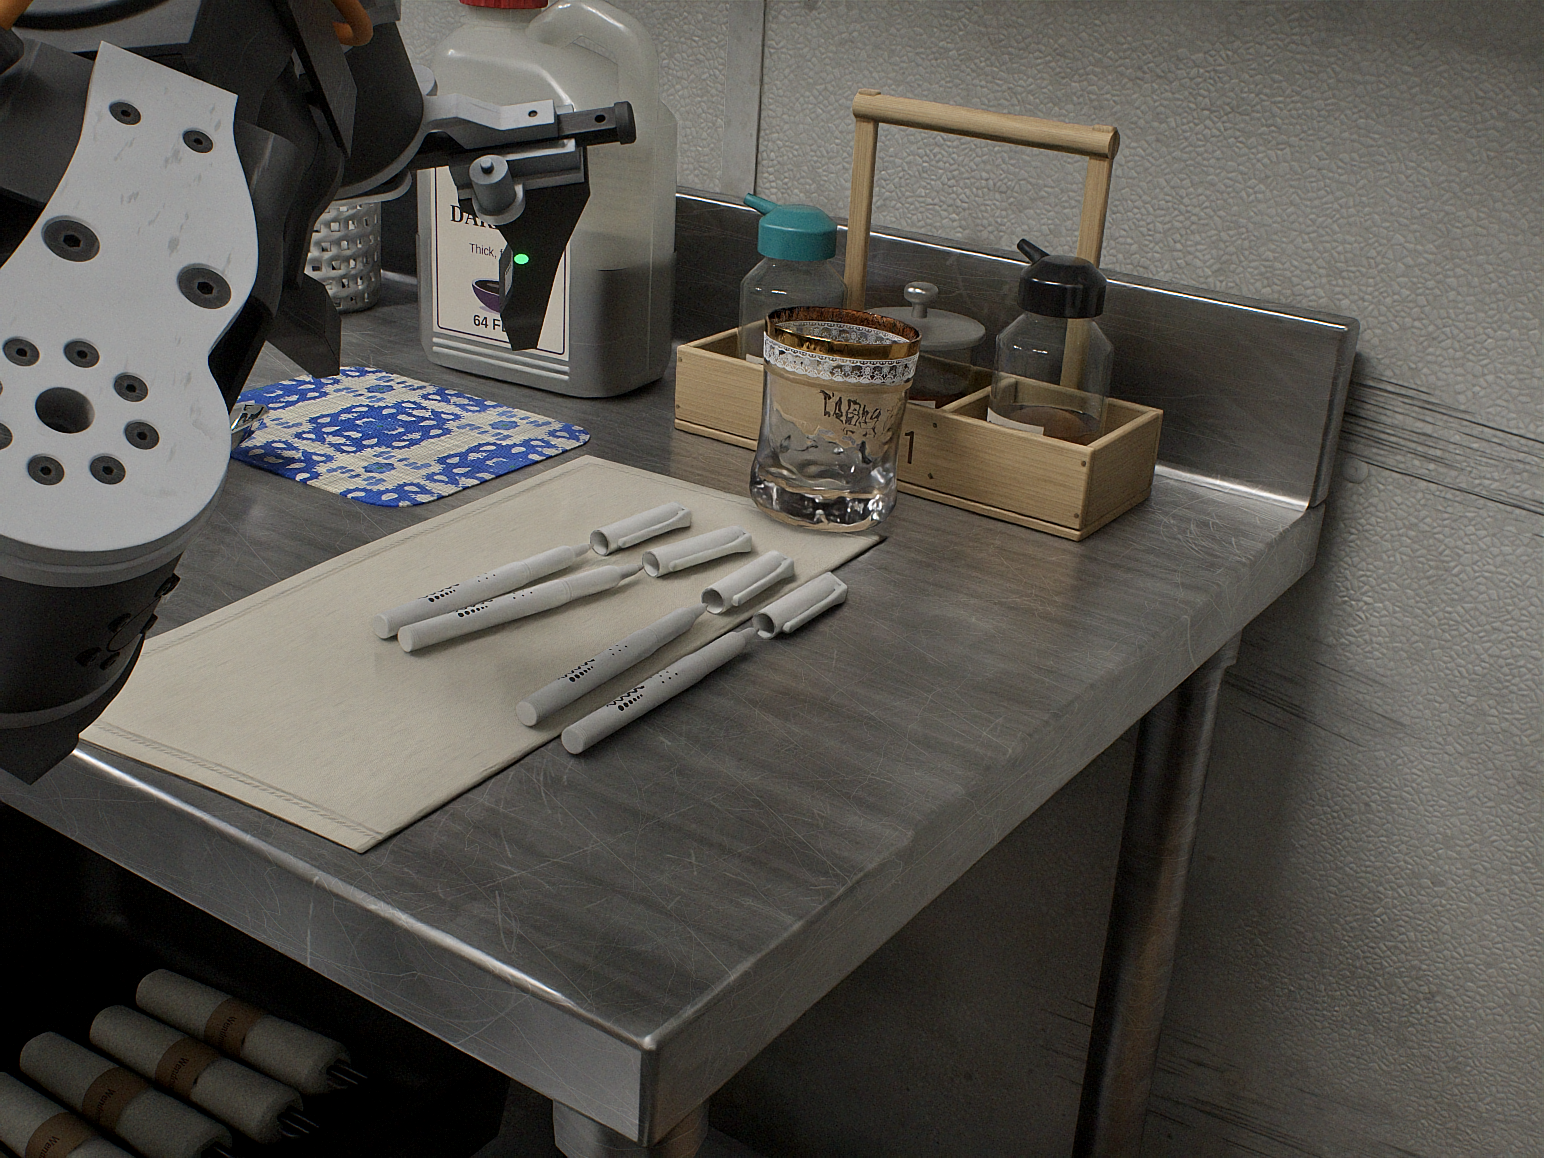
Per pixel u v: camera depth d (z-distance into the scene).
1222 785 1.051
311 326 0.611
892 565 0.829
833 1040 1.295
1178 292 0.942
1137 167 0.968
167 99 0.361
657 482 0.906
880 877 0.594
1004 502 0.886
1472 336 0.895
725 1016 0.528
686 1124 0.569
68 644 0.327
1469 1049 1.012
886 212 1.065
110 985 1.460
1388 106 0.885
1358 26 0.882
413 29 1.235
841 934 0.581
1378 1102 1.055
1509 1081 1.004
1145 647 0.765
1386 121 0.888
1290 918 1.052
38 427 0.308
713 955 0.537
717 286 1.110
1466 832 0.974
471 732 0.652
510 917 0.549
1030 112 0.994
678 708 0.684
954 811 0.633
